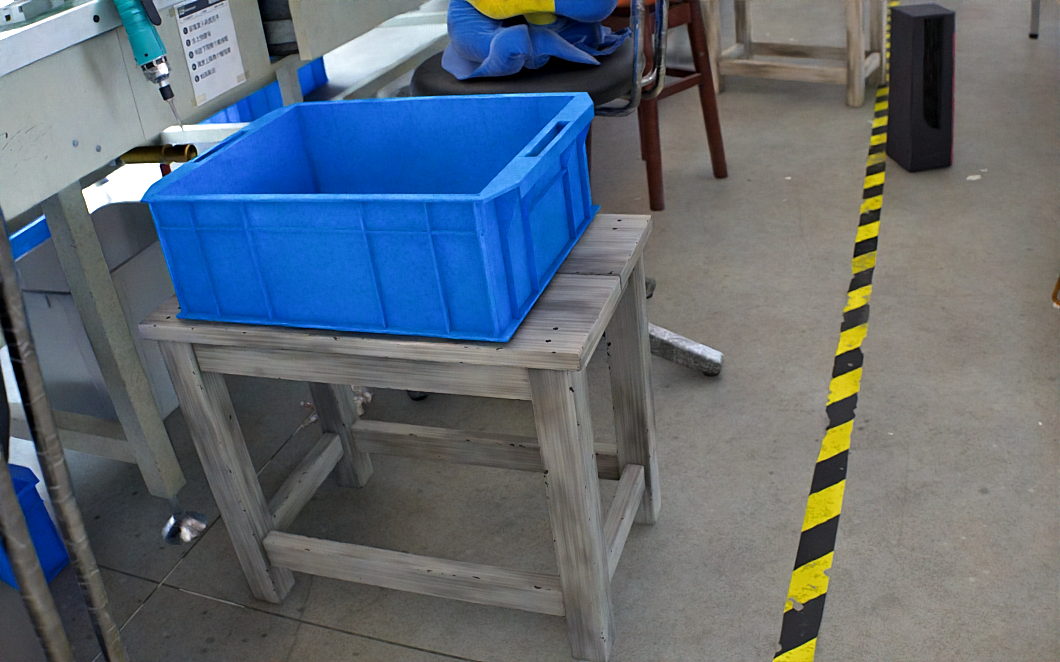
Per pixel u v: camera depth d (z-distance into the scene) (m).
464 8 1.265
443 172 1.129
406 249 0.852
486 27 1.251
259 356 0.991
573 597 1.018
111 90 1.012
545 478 0.942
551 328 0.888
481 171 1.112
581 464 0.919
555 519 0.966
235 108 3.119
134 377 1.219
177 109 1.118
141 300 1.538
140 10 0.965
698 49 2.118
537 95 1.042
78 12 0.927
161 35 1.076
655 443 1.226
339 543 1.138
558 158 0.977
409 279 0.868
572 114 0.966
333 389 1.310
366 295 0.893
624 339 1.122
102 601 0.481
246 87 3.052
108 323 1.168
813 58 2.894
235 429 1.100
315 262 0.894
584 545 0.972
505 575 1.061
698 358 1.534
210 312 0.974
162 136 2.699
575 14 1.227
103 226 1.763
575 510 0.951
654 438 1.218
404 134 1.120
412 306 0.882
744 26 2.959
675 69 2.211
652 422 1.201
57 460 0.438
